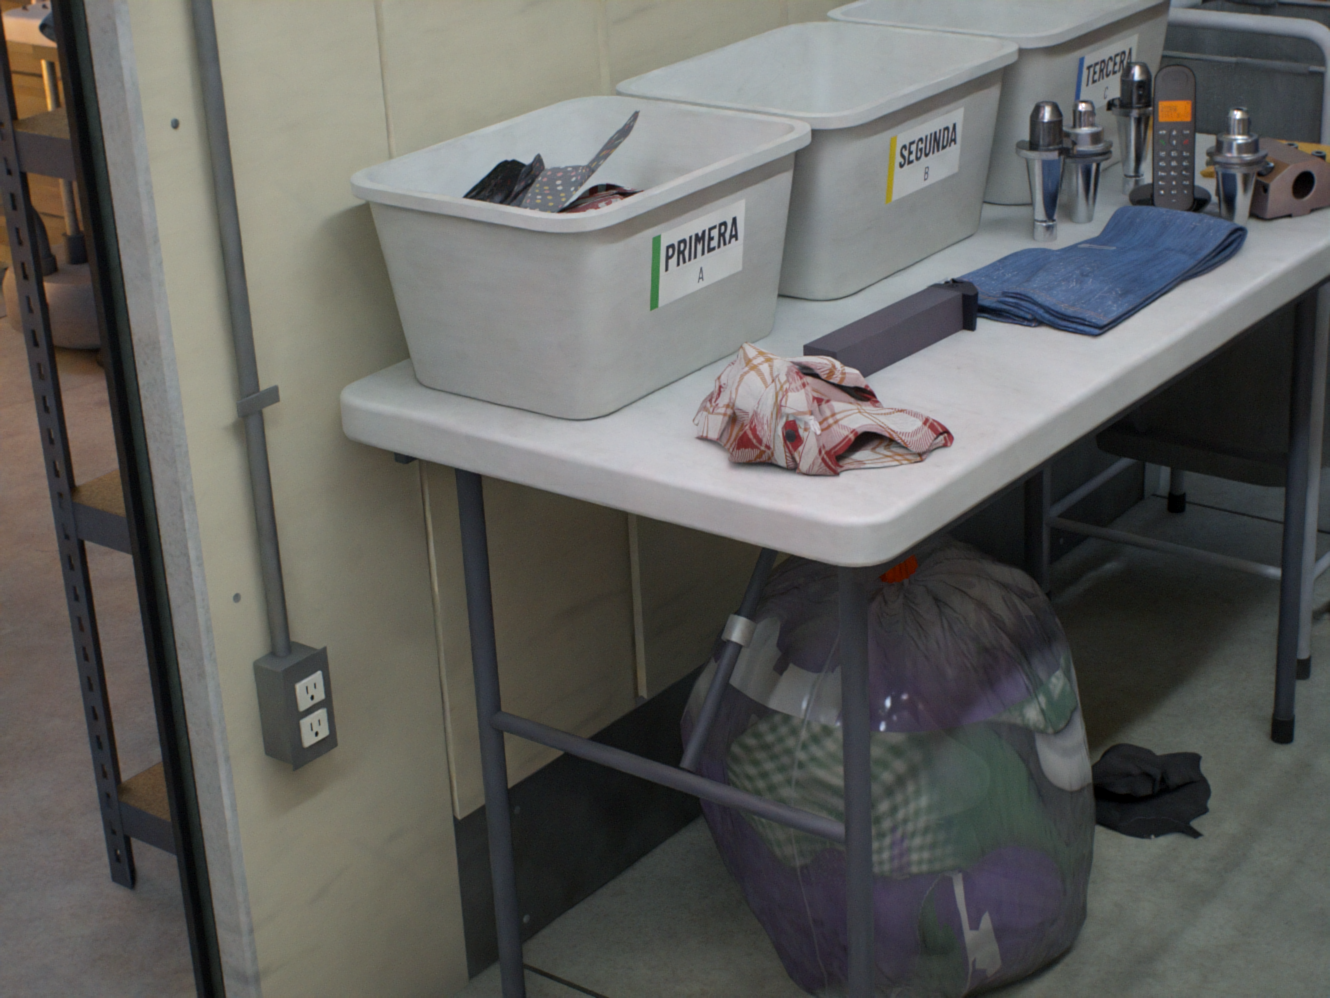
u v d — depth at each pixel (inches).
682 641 113.10
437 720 100.00
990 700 97.17
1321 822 113.98
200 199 84.10
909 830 96.32
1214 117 121.02
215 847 92.56
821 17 111.88
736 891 111.04
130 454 87.76
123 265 83.96
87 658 110.56
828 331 93.00
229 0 83.33
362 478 93.47
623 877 112.65
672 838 115.65
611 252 82.77
